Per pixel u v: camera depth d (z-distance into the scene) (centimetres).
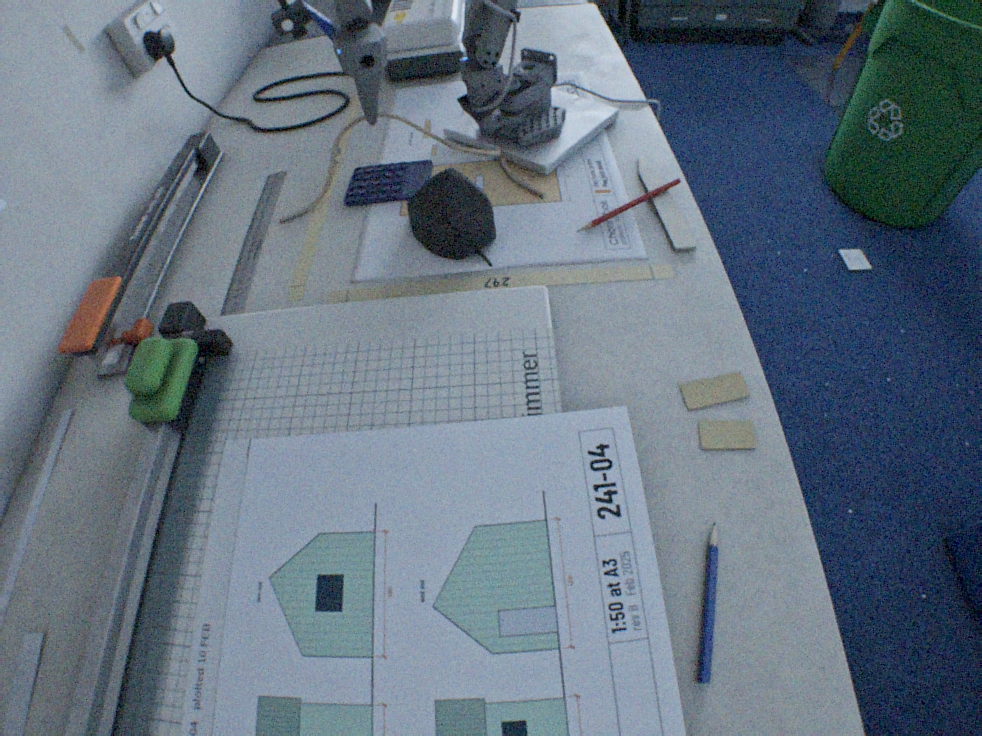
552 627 28.3
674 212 49.6
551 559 30.7
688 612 29.6
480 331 41.4
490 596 29.7
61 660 30.1
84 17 47.7
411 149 61.0
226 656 28.3
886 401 128.5
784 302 151.8
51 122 44.5
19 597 32.9
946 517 108.0
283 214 56.4
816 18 268.4
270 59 87.1
